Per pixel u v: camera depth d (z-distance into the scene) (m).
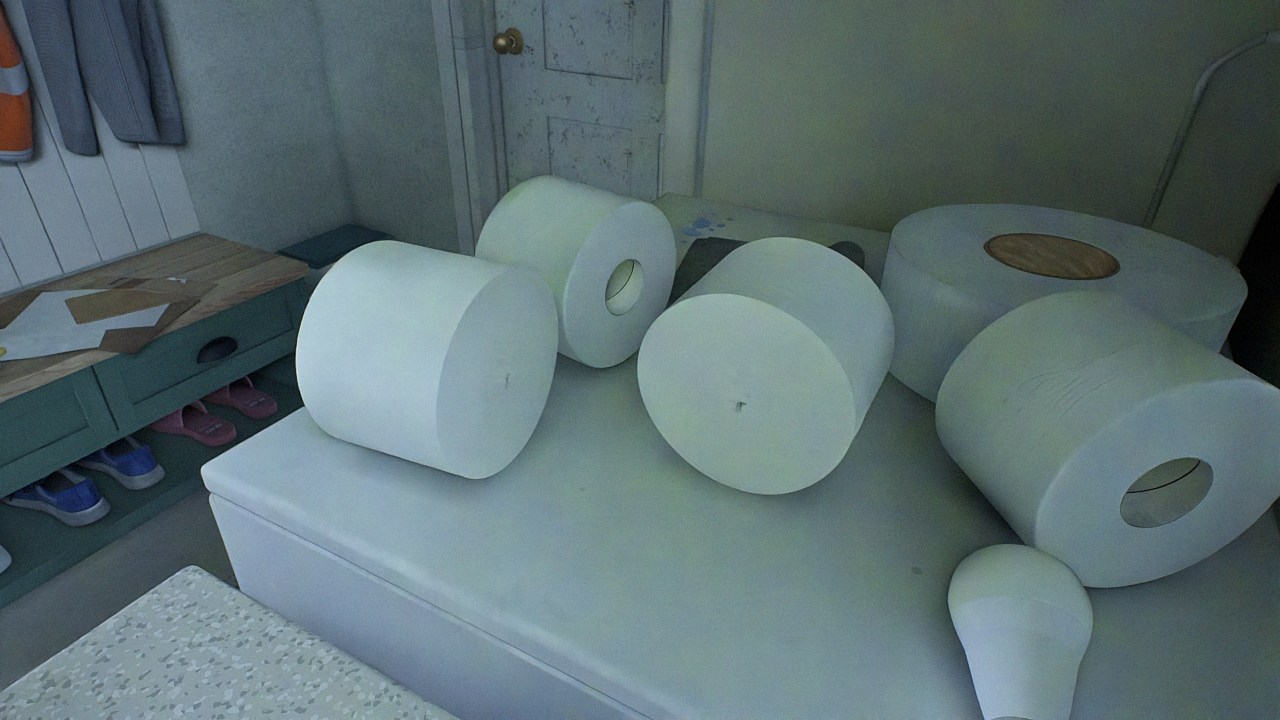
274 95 2.126
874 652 0.362
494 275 0.416
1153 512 0.386
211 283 1.761
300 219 2.304
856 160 0.906
